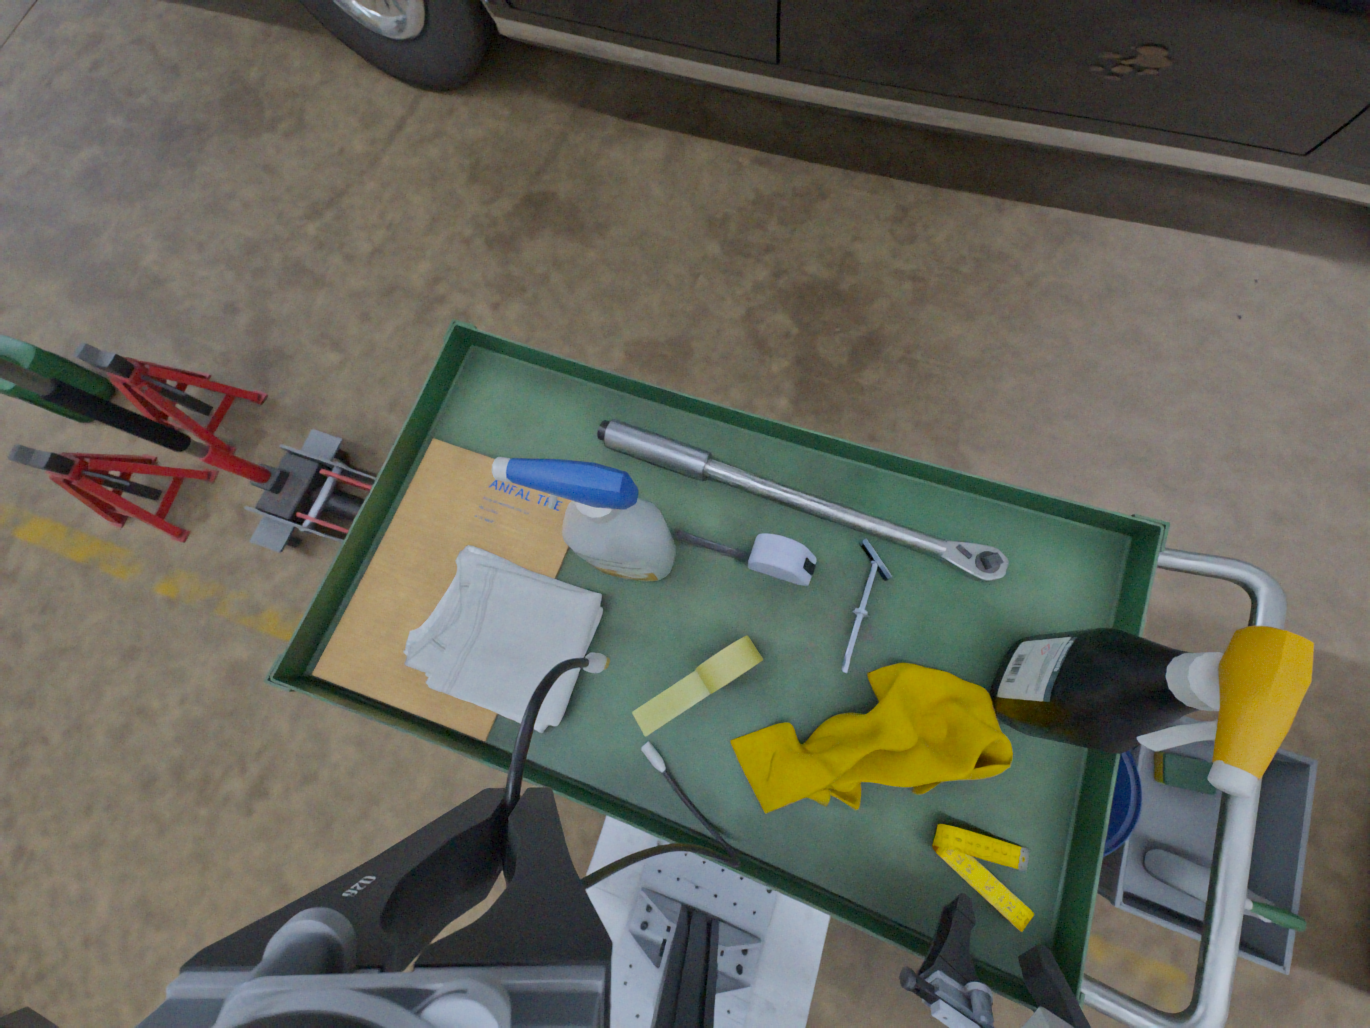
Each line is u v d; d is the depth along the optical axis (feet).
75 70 6.596
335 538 4.536
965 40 3.767
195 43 6.538
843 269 5.269
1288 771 3.829
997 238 5.210
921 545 1.886
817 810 1.777
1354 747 4.053
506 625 1.916
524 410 2.197
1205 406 4.696
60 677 4.903
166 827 4.544
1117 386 4.794
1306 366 4.710
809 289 5.250
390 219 5.793
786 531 1.999
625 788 1.836
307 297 5.643
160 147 6.216
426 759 4.506
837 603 1.924
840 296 5.207
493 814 0.594
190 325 5.658
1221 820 1.556
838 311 5.173
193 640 4.892
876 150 5.537
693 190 5.606
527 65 6.118
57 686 4.886
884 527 1.900
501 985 0.336
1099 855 1.586
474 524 2.084
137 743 4.720
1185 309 4.905
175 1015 0.364
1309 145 3.757
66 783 4.687
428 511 2.110
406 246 5.704
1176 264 5.008
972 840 1.656
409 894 0.496
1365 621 4.236
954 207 5.321
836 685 1.860
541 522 2.066
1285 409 4.641
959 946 1.386
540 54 6.139
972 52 3.822
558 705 1.839
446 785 4.447
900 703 1.667
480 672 1.860
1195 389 4.736
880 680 1.817
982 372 4.919
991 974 1.628
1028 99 4.029
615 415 2.162
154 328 5.678
